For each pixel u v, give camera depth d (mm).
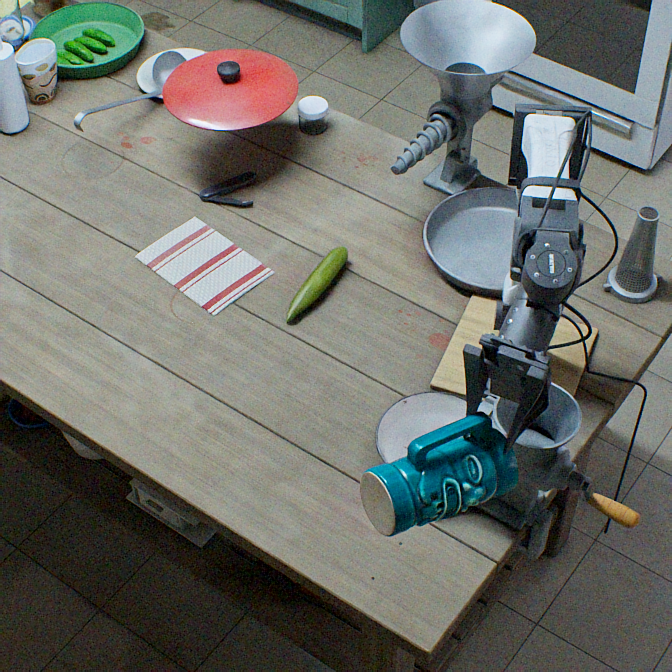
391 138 2271
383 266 2049
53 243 2103
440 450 1391
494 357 1377
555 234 1326
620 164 3434
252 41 3860
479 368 1358
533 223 1400
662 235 3239
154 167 2230
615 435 2802
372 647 1877
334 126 2298
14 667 2440
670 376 2915
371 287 2017
